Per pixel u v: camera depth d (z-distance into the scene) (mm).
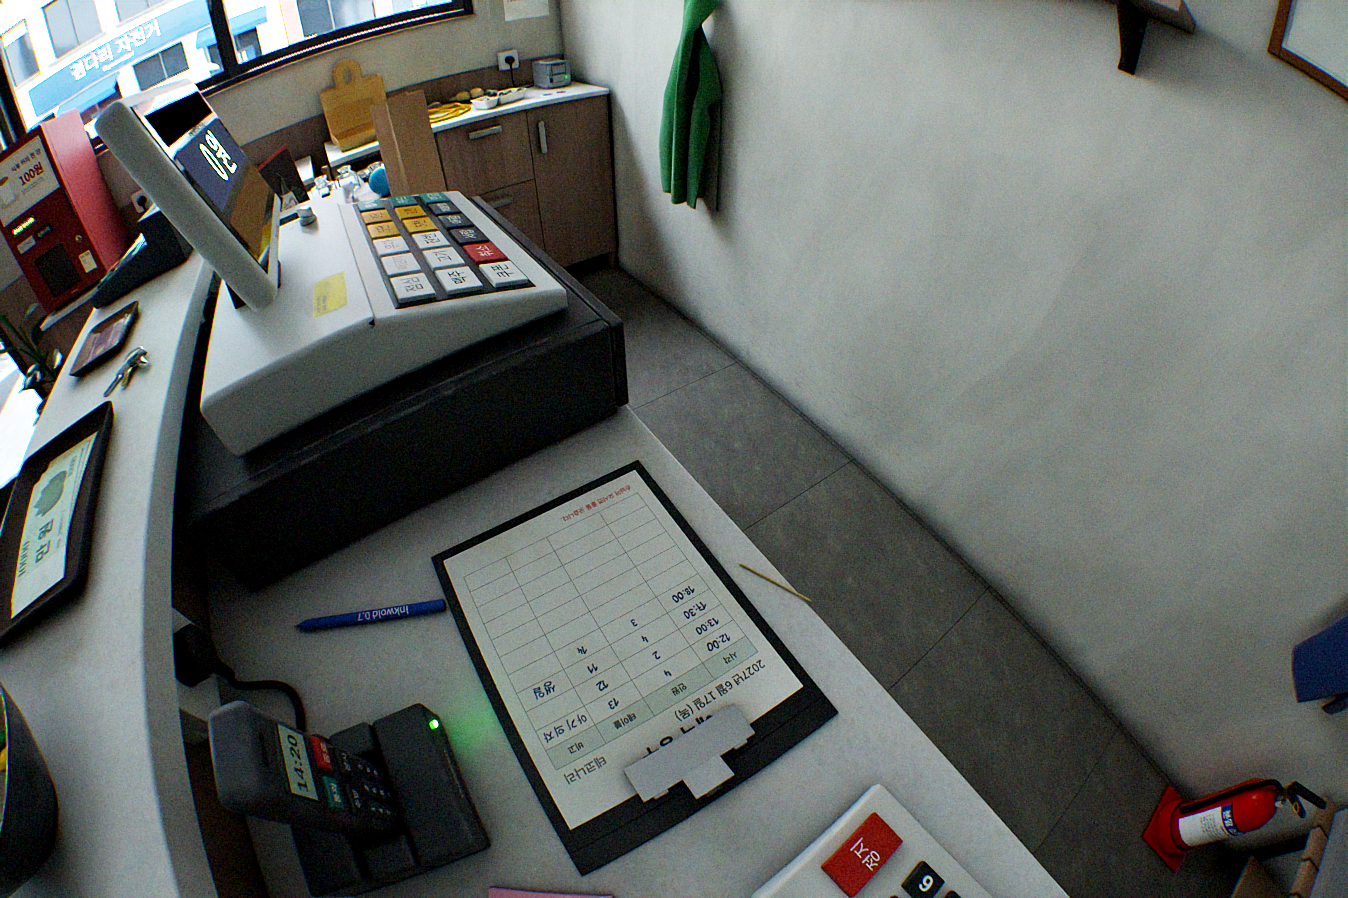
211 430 368
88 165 1016
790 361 1763
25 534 219
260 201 376
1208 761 756
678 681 345
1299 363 459
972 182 924
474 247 461
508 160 1845
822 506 1564
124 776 142
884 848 245
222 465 341
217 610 369
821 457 1692
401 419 375
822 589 1382
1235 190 462
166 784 152
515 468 477
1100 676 1065
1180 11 316
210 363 324
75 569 209
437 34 1655
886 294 1286
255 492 328
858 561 1434
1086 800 906
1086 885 758
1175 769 857
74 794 127
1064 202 768
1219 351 601
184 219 237
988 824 262
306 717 317
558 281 488
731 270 1809
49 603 182
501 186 1904
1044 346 951
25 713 144
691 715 329
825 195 1296
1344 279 334
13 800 82
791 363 1763
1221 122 427
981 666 1197
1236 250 505
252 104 1406
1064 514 1054
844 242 1324
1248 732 646
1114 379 828
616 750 314
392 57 1622
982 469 1242
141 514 245
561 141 1911
